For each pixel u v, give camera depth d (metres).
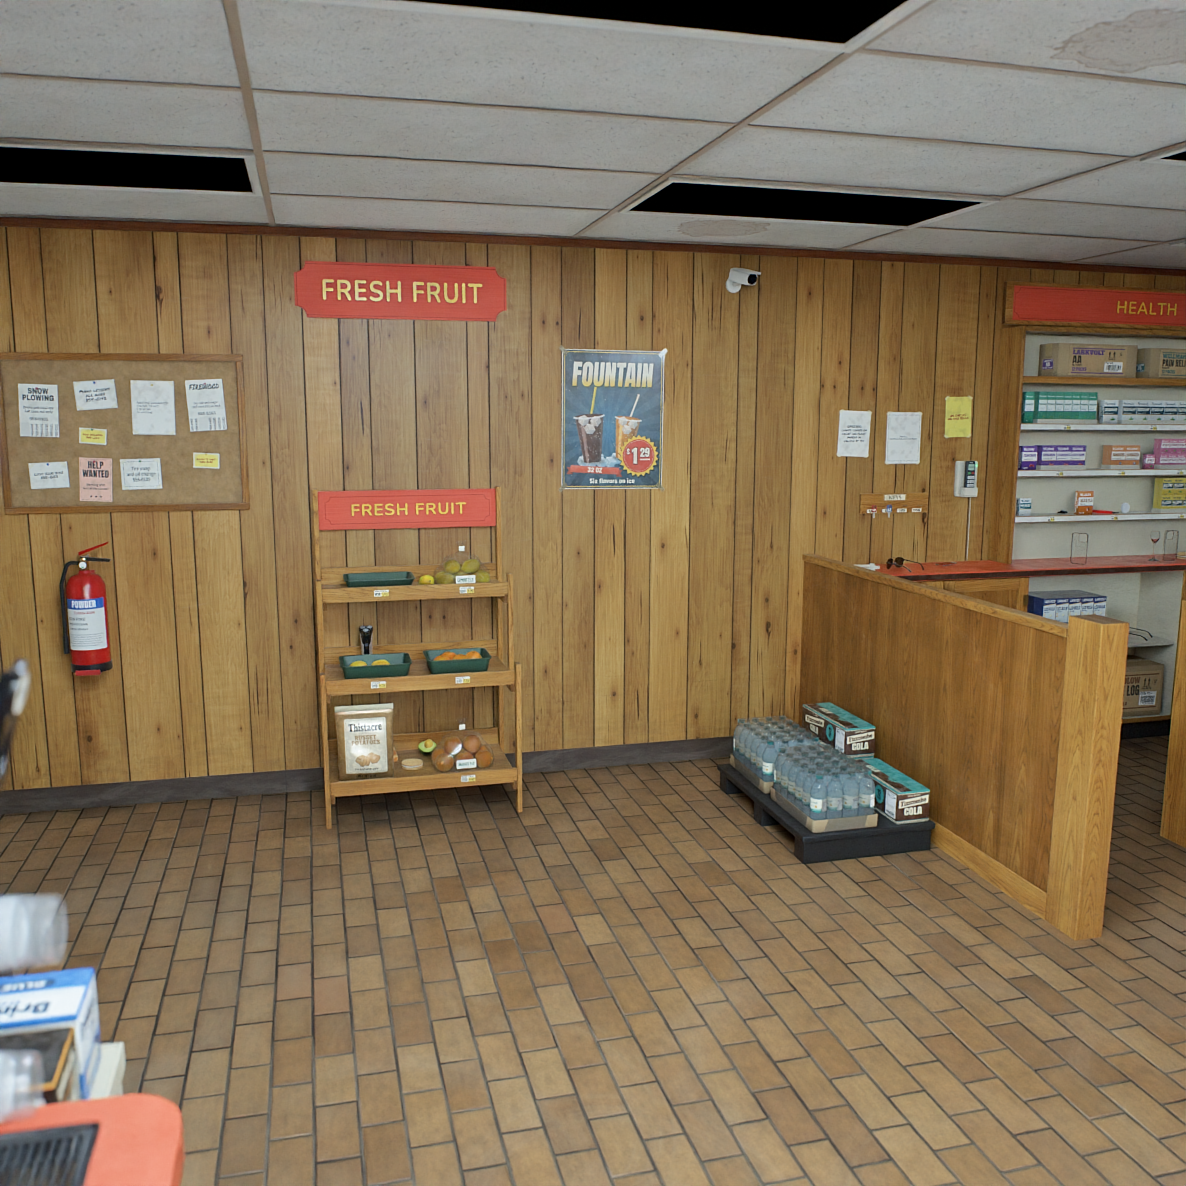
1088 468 5.378
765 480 4.977
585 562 4.821
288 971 3.135
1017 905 3.568
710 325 4.792
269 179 3.426
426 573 4.616
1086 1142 2.384
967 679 3.836
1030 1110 2.499
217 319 4.273
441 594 4.354
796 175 3.375
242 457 4.361
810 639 5.055
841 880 3.767
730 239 4.592
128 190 3.508
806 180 3.446
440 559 4.654
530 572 4.764
